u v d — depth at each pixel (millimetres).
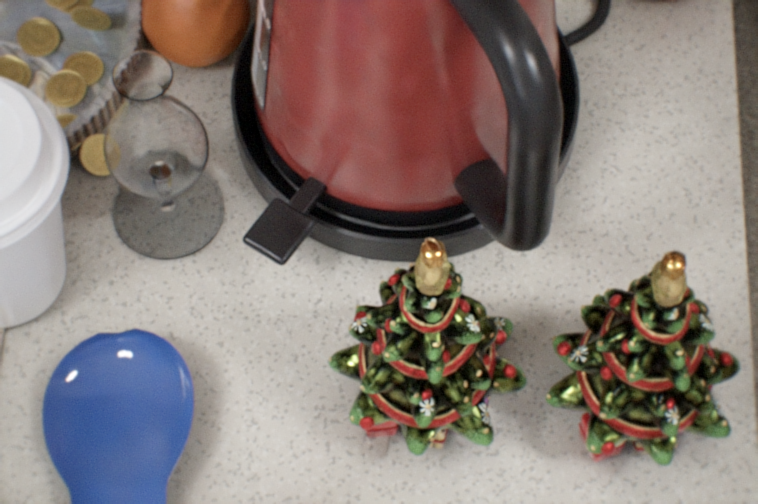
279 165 1027
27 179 901
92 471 966
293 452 977
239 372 998
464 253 1028
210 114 1069
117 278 1023
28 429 984
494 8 849
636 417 927
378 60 906
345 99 937
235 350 1003
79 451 973
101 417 982
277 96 980
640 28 1093
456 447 978
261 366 999
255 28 988
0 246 906
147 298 1017
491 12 849
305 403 990
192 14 1043
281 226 990
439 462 974
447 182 984
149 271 1025
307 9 903
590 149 1057
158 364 984
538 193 896
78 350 988
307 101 957
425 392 916
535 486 968
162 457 962
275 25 942
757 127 2126
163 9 1047
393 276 904
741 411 986
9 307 983
